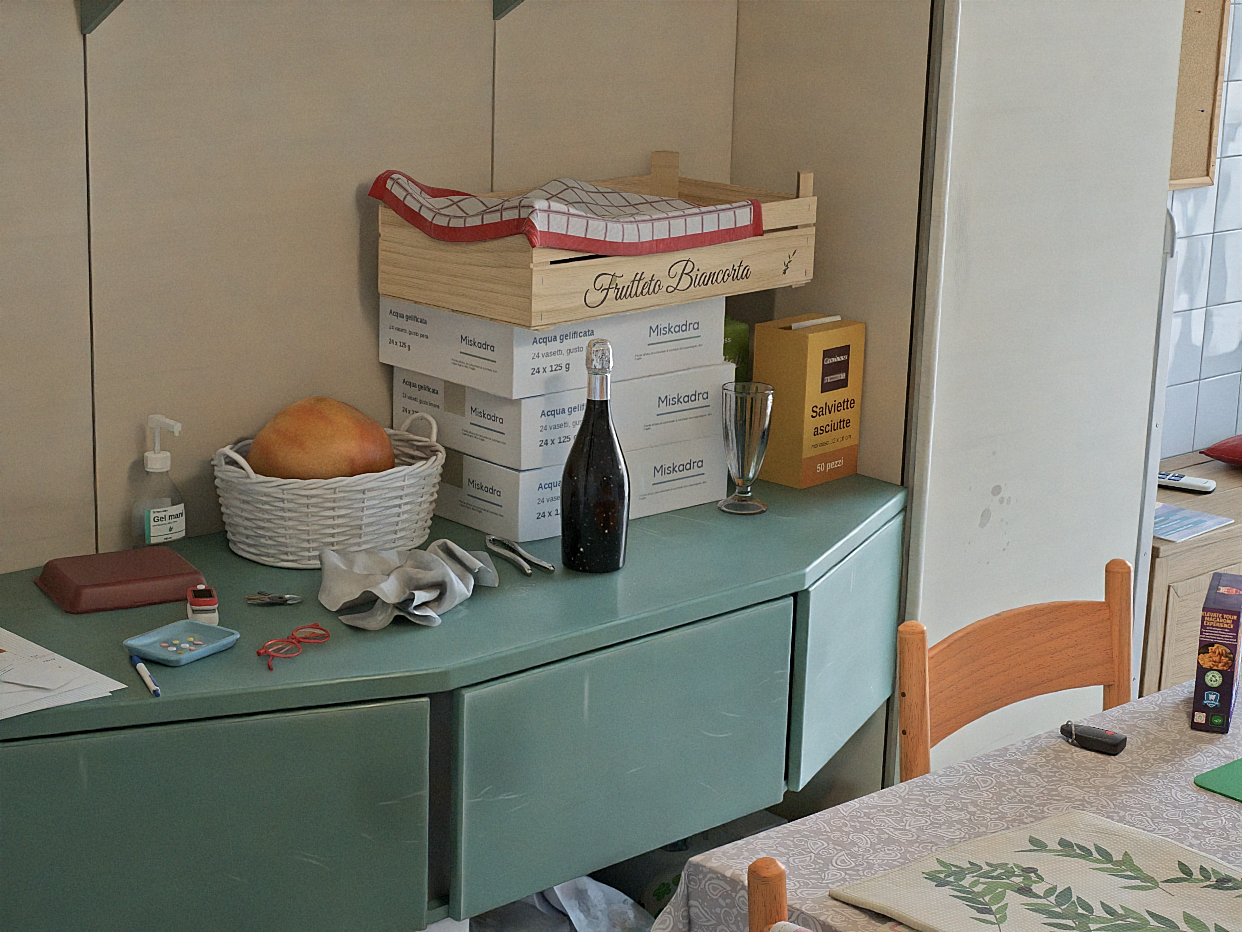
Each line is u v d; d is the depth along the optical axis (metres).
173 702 2.644
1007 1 3.533
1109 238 3.826
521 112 3.483
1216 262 4.800
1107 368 3.897
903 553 3.655
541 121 3.512
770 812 3.954
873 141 3.571
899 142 3.534
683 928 2.075
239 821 2.710
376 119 3.310
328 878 2.771
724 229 3.333
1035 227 3.691
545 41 3.485
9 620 2.876
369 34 3.272
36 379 3.035
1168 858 2.070
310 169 3.253
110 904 2.675
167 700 2.641
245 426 3.269
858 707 3.514
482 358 3.223
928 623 3.717
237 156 3.169
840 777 3.821
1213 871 2.044
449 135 3.402
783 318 3.764
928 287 3.537
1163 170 3.887
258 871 2.735
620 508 3.115
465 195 3.369
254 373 3.260
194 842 2.696
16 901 2.631
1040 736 2.378
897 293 3.580
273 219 3.229
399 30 3.304
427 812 2.801
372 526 3.139
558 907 3.374
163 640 2.811
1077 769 2.300
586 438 3.101
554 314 3.130
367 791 2.763
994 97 3.559
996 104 3.565
